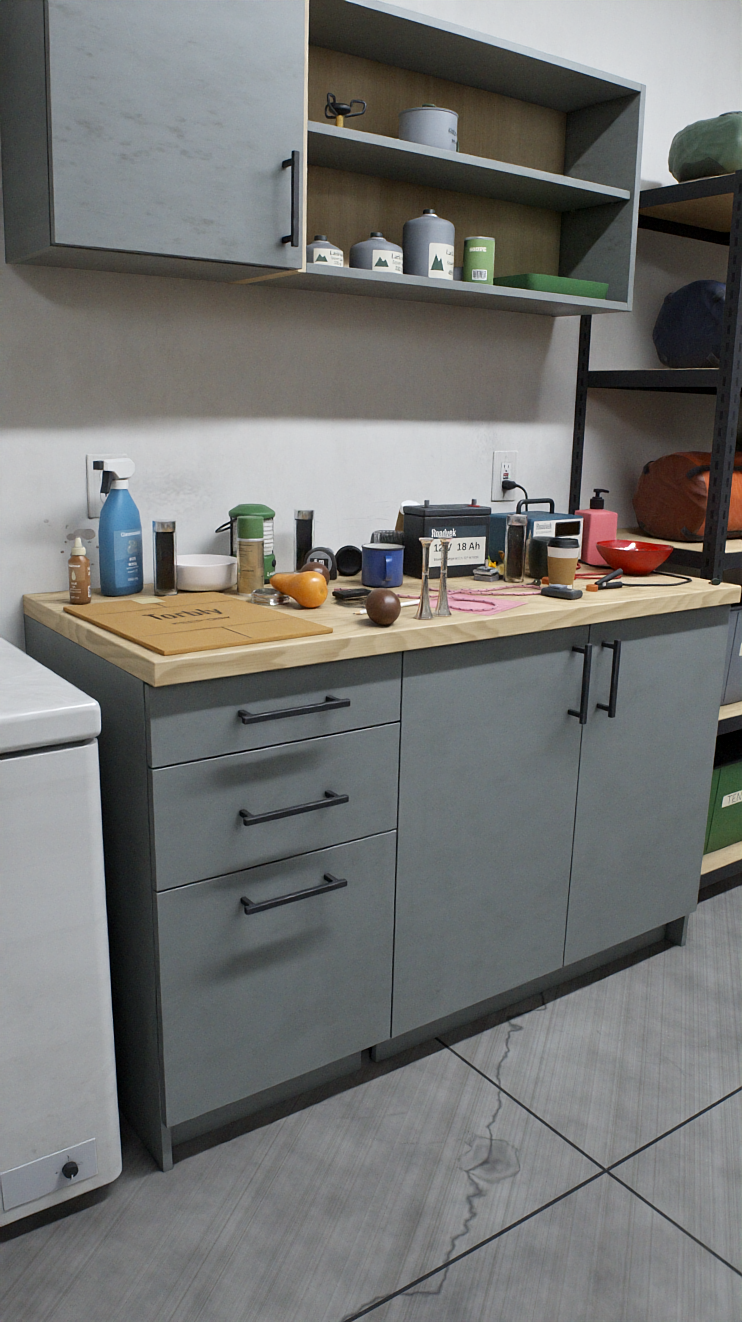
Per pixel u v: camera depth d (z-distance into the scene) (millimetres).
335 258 1944
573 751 2020
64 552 1944
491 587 2098
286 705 1594
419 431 2377
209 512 2106
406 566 2225
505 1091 1901
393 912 1824
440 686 1775
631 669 2072
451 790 1844
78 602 1816
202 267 1794
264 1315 1400
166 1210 1589
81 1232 1538
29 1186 1500
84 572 1808
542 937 2088
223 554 2146
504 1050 2028
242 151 1698
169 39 1586
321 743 1650
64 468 1910
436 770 1812
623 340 2708
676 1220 1587
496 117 2290
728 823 2752
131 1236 1534
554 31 2359
